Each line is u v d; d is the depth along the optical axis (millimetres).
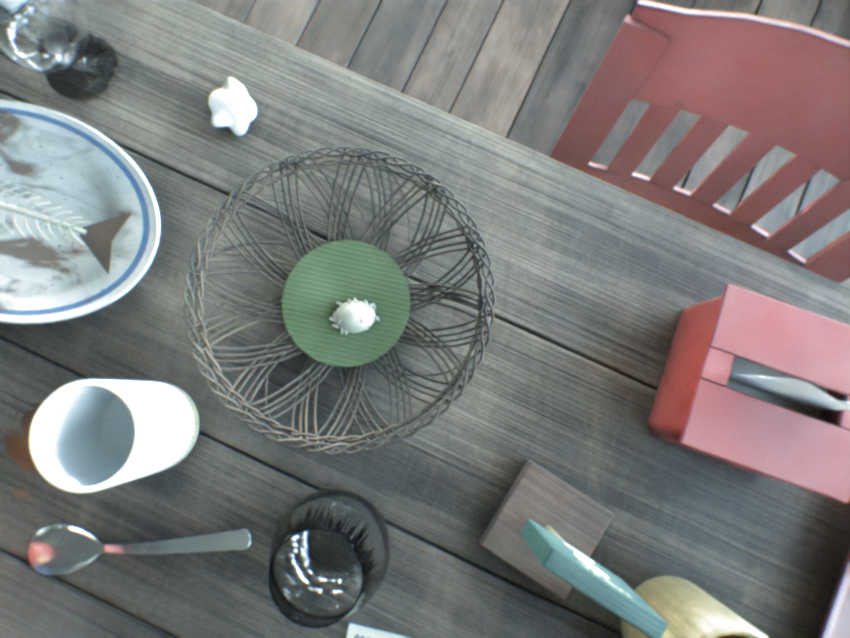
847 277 632
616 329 492
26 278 489
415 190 508
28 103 521
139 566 466
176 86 520
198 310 445
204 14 529
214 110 489
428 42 1322
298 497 474
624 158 638
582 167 663
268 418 435
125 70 522
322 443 427
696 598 415
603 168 661
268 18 1330
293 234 485
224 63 523
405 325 477
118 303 494
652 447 479
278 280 497
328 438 433
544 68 1314
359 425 444
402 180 509
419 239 502
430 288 478
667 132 1295
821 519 471
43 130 495
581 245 501
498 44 1322
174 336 491
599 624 467
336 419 449
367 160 461
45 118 493
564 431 481
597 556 468
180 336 491
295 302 480
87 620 461
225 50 525
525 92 1307
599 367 487
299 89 520
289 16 1330
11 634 459
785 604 463
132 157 511
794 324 412
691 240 502
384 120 516
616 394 485
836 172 547
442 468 477
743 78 512
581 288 496
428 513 472
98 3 531
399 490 474
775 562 467
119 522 471
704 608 396
